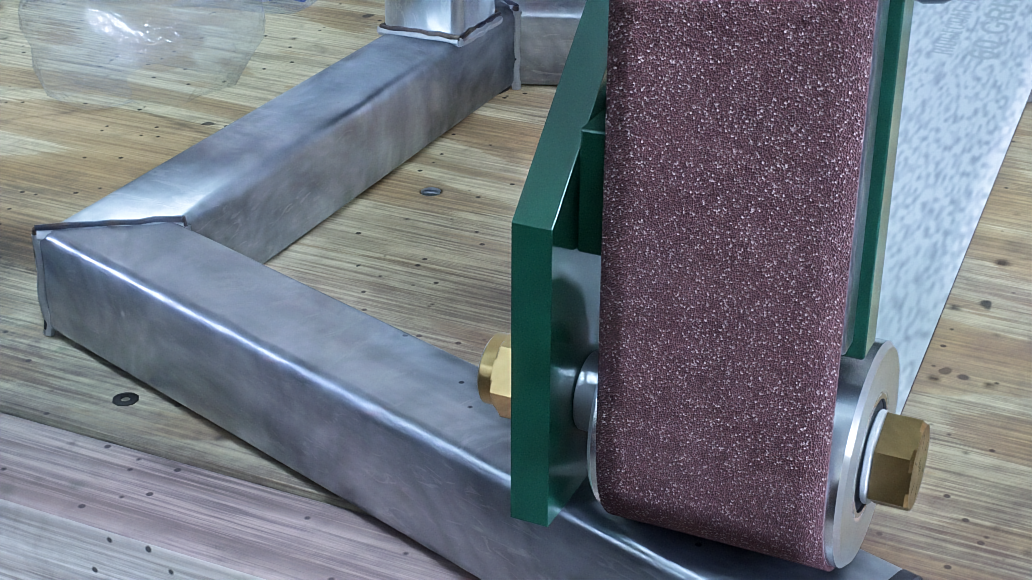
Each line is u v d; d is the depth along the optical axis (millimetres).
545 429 371
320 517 462
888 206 325
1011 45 551
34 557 476
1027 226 637
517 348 365
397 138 672
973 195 484
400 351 465
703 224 326
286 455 475
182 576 452
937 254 462
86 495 472
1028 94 526
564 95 359
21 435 500
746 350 334
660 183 327
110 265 515
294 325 479
